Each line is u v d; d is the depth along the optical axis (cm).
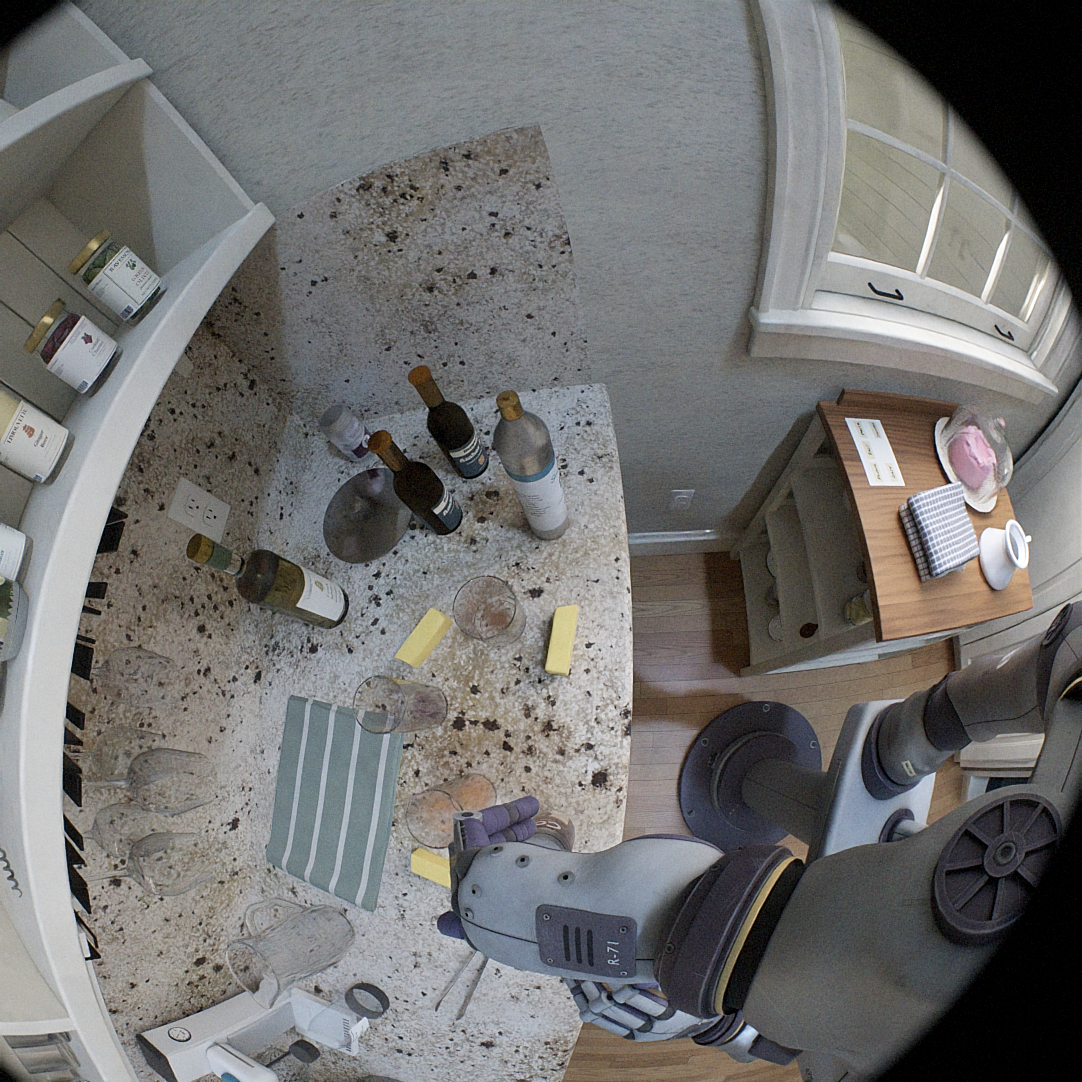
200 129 25.0
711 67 13.9
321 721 62.4
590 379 66.1
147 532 49.8
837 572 64.0
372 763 57.1
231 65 17.4
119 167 24.0
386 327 59.4
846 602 60.4
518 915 11.9
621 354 61.5
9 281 23.1
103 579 42.6
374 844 52.1
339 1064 35.0
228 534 65.0
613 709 49.1
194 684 55.7
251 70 18.9
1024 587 21.6
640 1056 62.7
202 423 59.0
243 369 66.9
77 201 25.8
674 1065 53.4
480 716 55.0
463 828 18.4
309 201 37.6
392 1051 35.3
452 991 39.3
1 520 29.2
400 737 57.3
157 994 28.2
